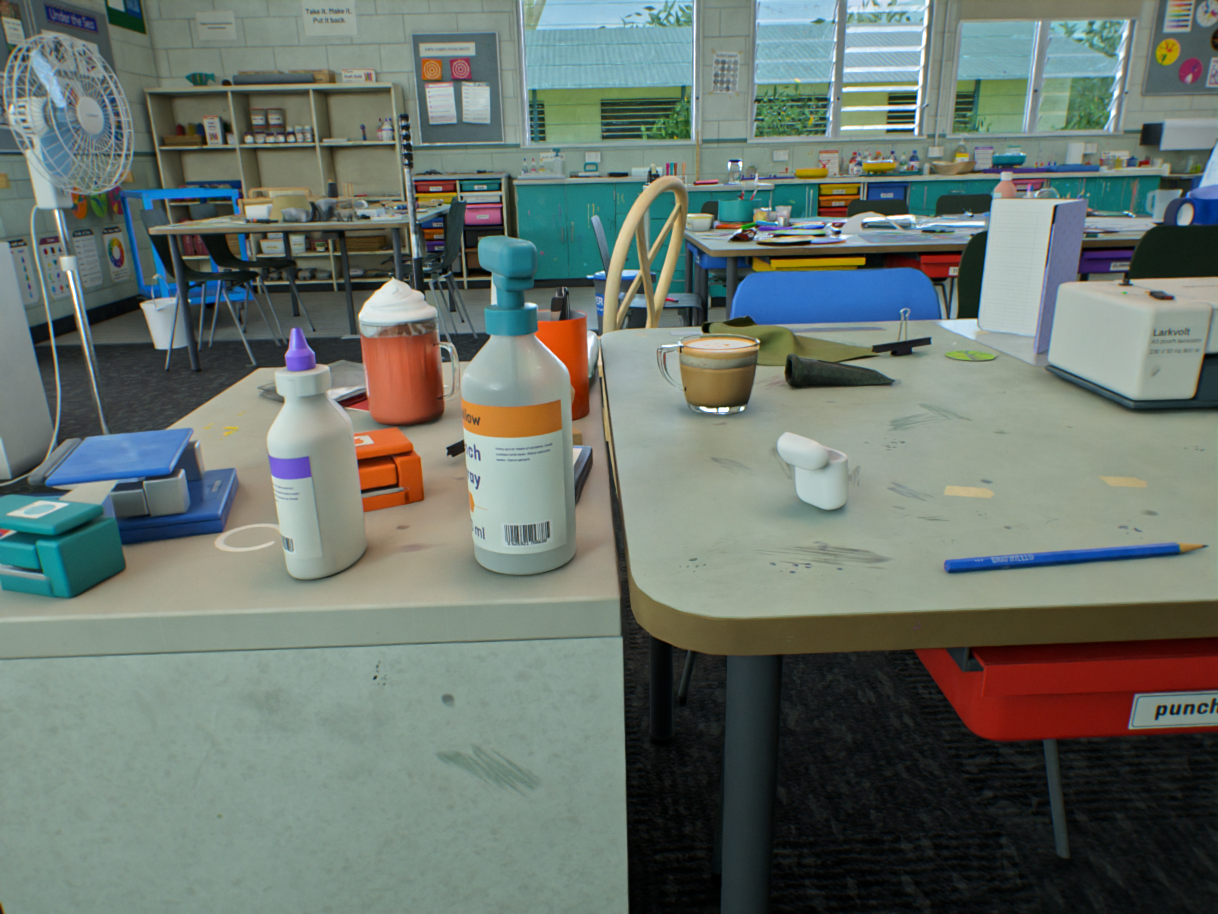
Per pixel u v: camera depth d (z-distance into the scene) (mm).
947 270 2960
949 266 2955
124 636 558
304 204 4361
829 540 587
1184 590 509
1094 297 901
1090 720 558
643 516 634
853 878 1188
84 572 582
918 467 719
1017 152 6946
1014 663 515
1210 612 501
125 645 561
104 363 4522
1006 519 613
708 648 501
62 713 577
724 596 515
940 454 748
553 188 6545
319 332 5224
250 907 636
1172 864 1197
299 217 4164
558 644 573
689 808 1324
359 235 7124
